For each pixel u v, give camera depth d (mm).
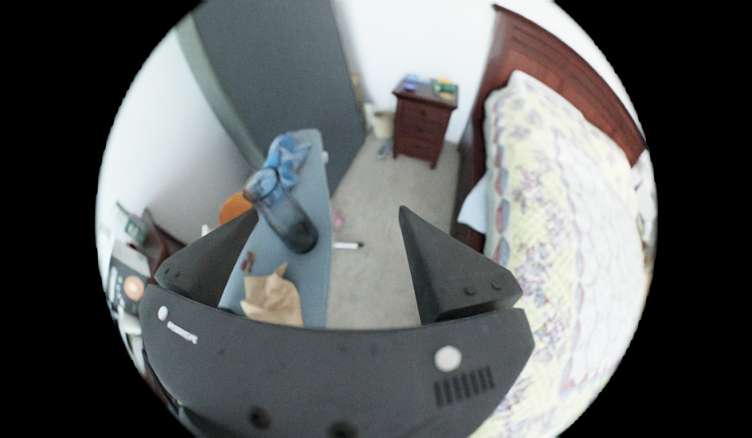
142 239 267
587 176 499
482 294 55
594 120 577
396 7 745
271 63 541
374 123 1651
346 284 1109
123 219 164
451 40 886
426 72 1231
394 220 1317
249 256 392
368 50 1182
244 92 500
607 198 455
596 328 205
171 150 449
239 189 1029
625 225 375
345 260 1182
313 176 508
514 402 196
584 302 266
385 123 1559
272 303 307
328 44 787
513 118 702
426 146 1357
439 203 1385
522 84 698
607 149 453
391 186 1459
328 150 1189
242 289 353
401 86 1055
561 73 526
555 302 292
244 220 98
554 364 208
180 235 626
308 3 461
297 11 453
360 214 1341
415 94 992
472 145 1093
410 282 1113
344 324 991
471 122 1238
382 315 1019
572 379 153
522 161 560
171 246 443
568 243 358
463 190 1128
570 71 448
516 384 230
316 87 877
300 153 554
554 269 336
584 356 177
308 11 505
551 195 442
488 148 870
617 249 319
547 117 587
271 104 656
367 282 1116
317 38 688
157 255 261
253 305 294
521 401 188
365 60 1282
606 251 327
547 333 261
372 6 769
